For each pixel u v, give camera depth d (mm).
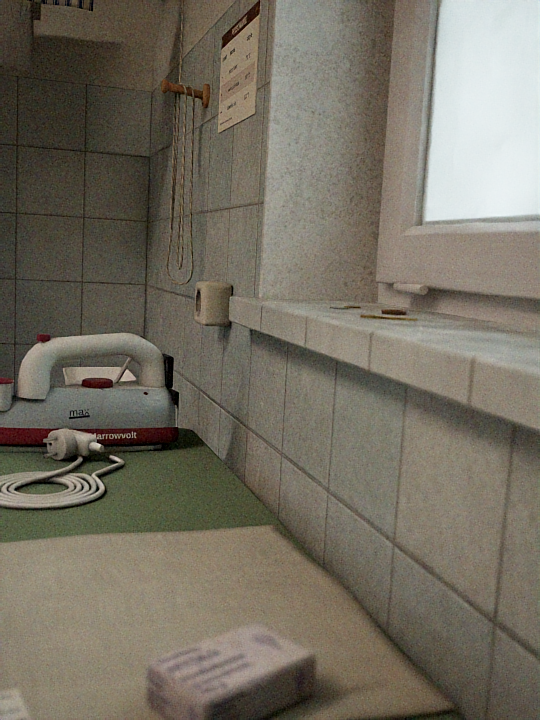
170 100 1700
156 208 1854
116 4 1873
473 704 568
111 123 1908
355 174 1082
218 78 1300
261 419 1057
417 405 650
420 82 986
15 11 1610
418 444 648
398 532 680
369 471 736
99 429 1020
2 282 1888
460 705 584
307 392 893
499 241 804
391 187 1036
